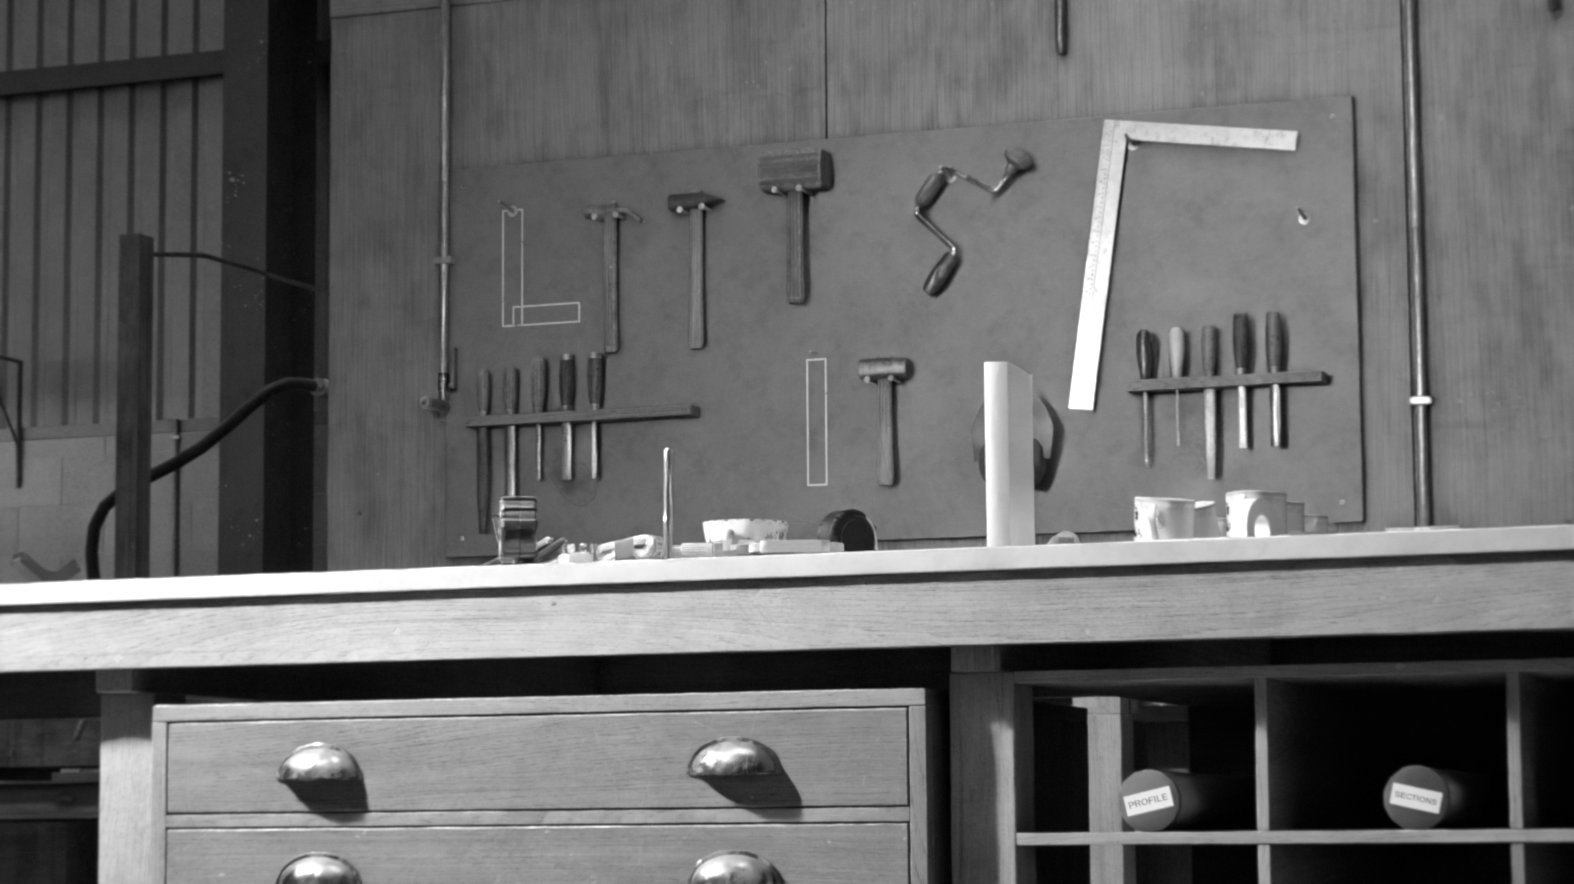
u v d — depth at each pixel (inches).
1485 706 158.41
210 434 486.61
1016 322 275.17
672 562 139.34
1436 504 262.56
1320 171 267.68
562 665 192.10
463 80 295.86
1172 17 273.99
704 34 288.28
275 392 489.26
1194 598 131.88
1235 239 269.52
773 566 137.78
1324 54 269.29
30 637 150.02
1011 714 136.10
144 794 149.55
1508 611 127.63
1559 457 259.65
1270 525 147.65
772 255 283.22
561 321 289.38
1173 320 270.61
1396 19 267.56
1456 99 265.24
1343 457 264.71
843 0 284.15
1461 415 262.59
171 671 152.18
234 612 146.58
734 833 138.45
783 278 282.67
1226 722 162.61
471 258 292.98
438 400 290.33
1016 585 134.44
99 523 486.15
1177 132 271.42
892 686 190.64
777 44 285.83
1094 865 239.62
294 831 145.46
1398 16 267.52
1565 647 177.92
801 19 285.30
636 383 286.36
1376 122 267.27
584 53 292.04
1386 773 155.61
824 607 137.17
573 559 146.97
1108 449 271.39
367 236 297.59
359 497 295.25
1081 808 157.13
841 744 137.23
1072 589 133.63
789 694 138.23
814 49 284.61
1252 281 268.68
